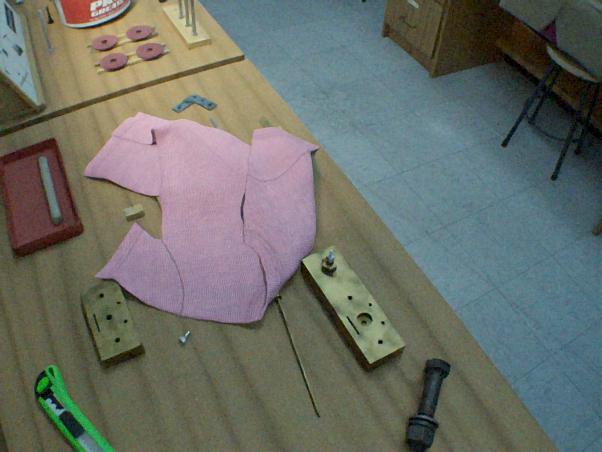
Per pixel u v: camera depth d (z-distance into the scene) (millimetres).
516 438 586
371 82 2465
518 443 582
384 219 1924
